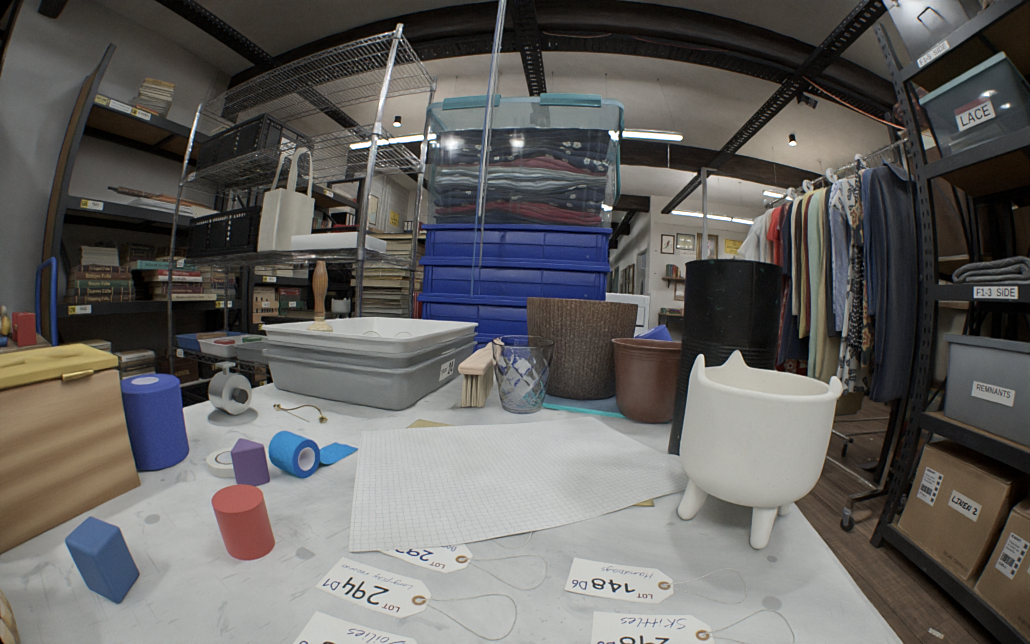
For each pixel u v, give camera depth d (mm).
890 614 486
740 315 273
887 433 1319
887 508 839
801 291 1596
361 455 298
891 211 974
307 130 3486
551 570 176
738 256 6043
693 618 130
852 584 119
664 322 6300
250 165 1240
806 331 1554
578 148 1084
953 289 645
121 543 75
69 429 91
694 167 4002
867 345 1115
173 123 1355
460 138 1114
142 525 115
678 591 152
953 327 948
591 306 508
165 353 1857
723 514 226
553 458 333
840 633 89
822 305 1412
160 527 124
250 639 86
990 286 466
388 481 262
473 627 130
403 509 224
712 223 6061
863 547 864
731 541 191
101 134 984
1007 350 407
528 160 1113
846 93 1643
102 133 989
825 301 1404
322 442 316
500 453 338
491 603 147
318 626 108
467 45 2012
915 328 939
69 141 639
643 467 313
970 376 576
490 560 183
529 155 1110
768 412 168
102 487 111
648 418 442
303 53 2017
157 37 1112
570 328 518
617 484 280
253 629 92
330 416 393
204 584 103
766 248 1992
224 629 83
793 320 1741
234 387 321
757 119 2446
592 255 1079
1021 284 327
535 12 1685
